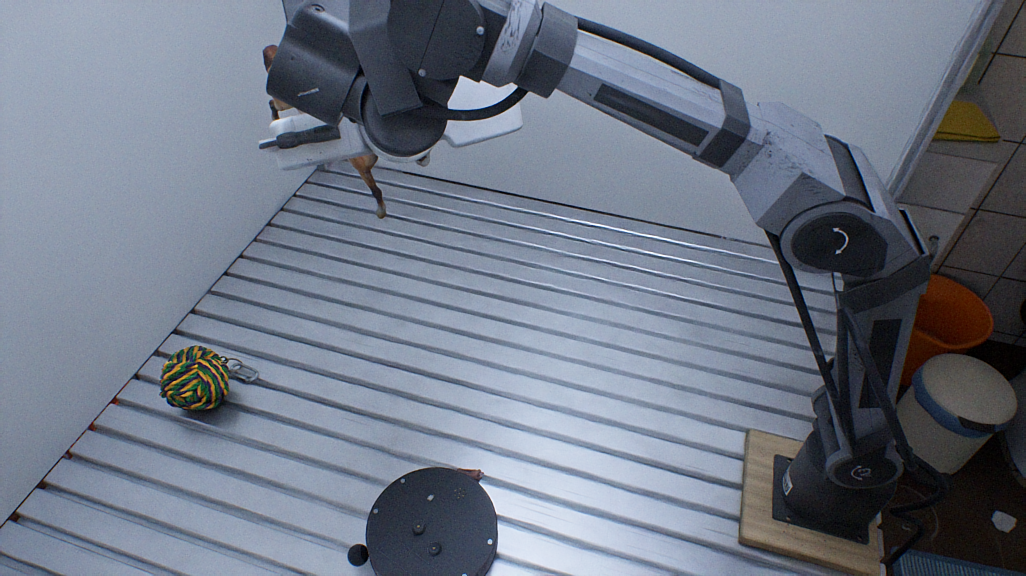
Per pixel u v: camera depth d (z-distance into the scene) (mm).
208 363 759
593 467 746
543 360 852
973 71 1442
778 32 803
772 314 916
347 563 666
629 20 847
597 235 1027
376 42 389
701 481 736
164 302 849
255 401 801
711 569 668
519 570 664
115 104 707
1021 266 1832
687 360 856
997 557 1555
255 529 689
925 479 1647
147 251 800
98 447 753
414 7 359
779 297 939
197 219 874
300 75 400
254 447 770
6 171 607
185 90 801
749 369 848
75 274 706
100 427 776
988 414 1501
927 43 762
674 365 850
